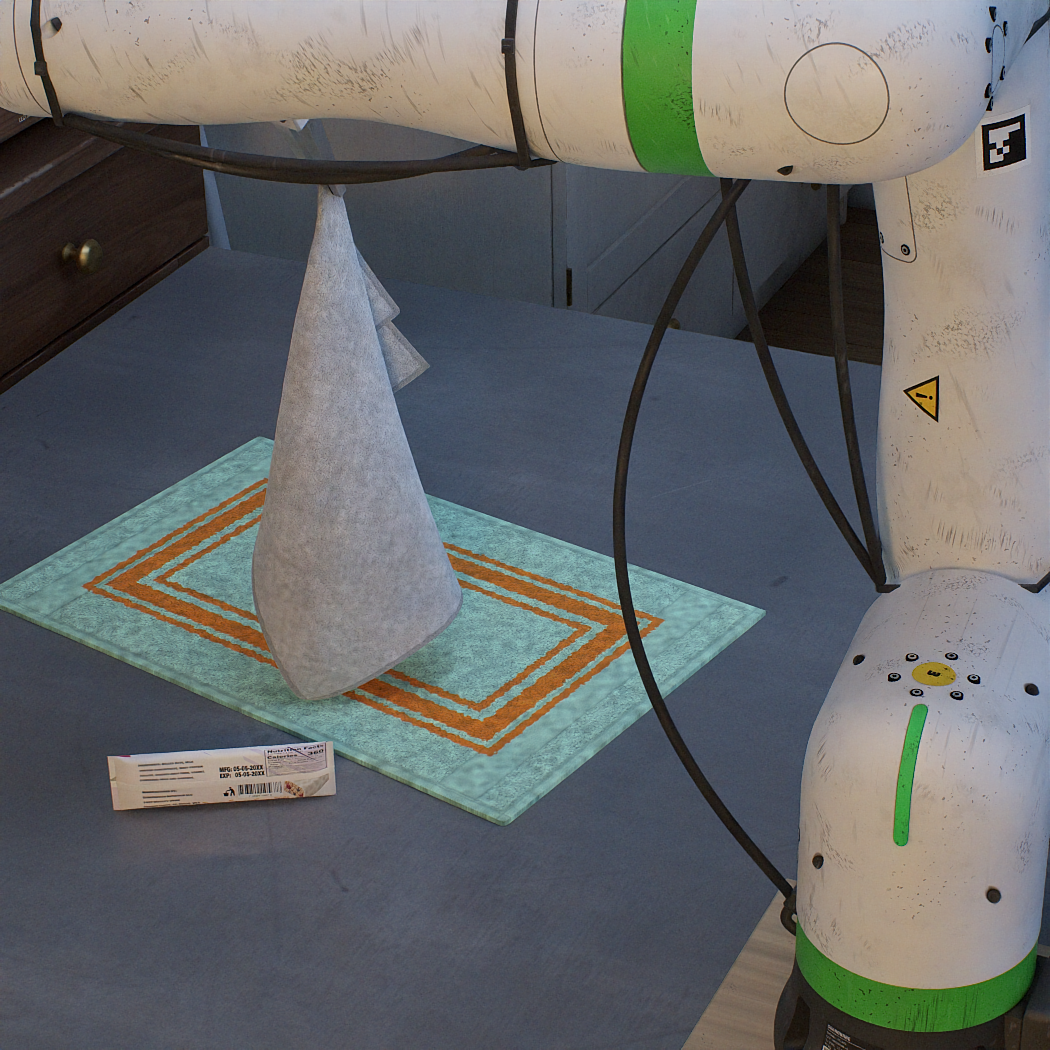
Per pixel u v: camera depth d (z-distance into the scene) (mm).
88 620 1943
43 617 1948
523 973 1582
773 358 2323
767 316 4081
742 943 1603
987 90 1187
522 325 2393
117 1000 1567
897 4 1160
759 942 1578
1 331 2386
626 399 2257
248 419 2237
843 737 1359
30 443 2205
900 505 1486
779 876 1460
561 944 1605
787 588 1974
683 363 2317
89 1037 1538
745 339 4010
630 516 2076
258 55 1281
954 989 1394
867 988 1404
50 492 2128
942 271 1410
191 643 1912
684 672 1866
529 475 2139
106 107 1333
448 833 1708
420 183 3293
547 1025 1540
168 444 2199
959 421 1442
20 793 1757
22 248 2391
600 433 2202
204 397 2275
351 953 1602
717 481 2124
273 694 1850
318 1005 1559
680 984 1570
